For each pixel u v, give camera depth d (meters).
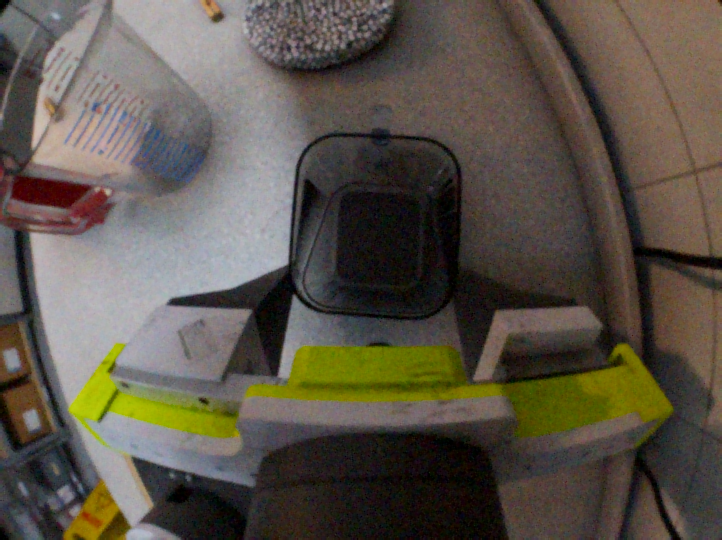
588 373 0.077
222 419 0.068
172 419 0.066
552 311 0.088
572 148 0.195
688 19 0.072
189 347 0.074
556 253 0.205
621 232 0.171
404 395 0.053
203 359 0.071
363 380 0.054
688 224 0.135
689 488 0.123
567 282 0.205
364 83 0.209
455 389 0.053
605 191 0.173
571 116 0.181
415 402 0.051
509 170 0.205
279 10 0.187
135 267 0.227
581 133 0.177
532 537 0.214
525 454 0.057
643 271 0.194
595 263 0.202
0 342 1.017
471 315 0.112
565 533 0.211
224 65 0.215
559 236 0.204
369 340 0.216
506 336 0.081
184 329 0.081
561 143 0.201
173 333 0.079
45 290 0.240
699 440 0.125
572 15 0.165
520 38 0.196
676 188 0.139
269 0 0.184
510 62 0.200
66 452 1.331
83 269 0.233
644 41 0.113
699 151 0.109
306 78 0.212
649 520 0.164
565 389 0.073
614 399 0.067
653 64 0.116
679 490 0.134
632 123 0.161
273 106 0.214
